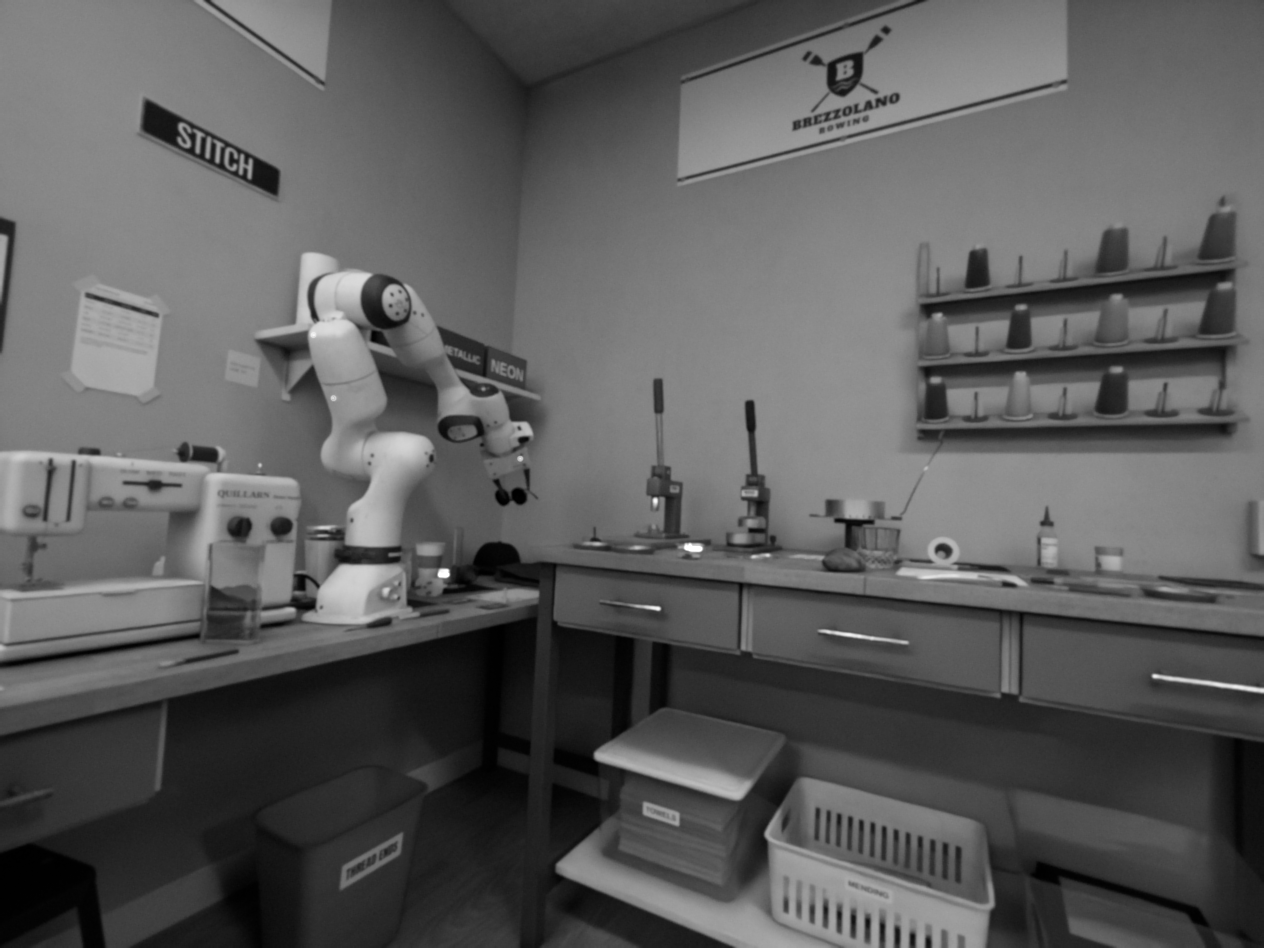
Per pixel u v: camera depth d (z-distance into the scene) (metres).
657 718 1.673
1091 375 1.451
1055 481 1.471
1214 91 1.377
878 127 1.733
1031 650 0.896
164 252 1.310
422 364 1.325
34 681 0.720
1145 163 1.429
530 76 2.333
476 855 1.654
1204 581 1.227
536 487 2.246
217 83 1.399
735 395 1.890
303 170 1.587
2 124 1.085
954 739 1.536
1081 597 0.858
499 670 2.203
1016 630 0.922
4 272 1.086
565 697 2.118
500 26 2.095
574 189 2.259
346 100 1.696
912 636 0.975
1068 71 1.518
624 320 2.110
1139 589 0.996
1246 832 1.214
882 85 1.736
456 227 2.079
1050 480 1.476
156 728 0.775
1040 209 1.527
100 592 0.849
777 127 1.882
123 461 0.911
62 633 0.814
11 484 0.796
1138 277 1.357
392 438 1.233
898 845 1.516
